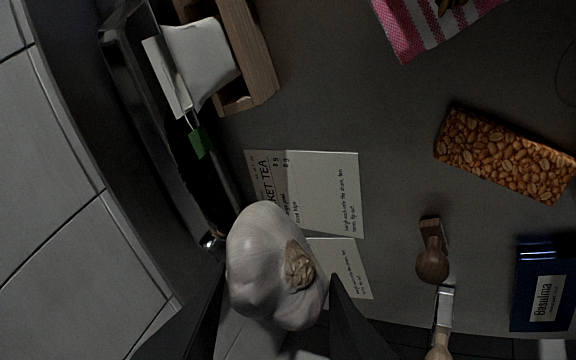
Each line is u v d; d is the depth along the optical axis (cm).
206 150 24.9
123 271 39.6
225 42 24.3
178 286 46.0
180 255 46.7
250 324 64.9
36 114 29.5
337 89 25.7
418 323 37.0
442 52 20.0
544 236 22.7
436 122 23.0
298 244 15.2
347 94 25.5
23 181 28.2
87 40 33.4
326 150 29.7
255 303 12.9
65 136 33.2
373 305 39.3
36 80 29.3
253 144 34.0
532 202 21.9
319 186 32.5
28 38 27.8
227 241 14.3
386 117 24.9
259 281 13.0
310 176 32.3
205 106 34.4
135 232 40.3
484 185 23.5
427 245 27.2
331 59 24.5
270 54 26.9
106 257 37.5
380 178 28.4
